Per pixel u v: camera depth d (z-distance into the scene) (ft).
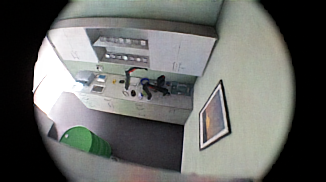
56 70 8.075
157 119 8.823
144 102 6.939
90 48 5.385
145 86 5.866
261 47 1.814
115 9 4.698
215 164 2.885
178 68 5.607
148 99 6.929
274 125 1.358
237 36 2.727
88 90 7.293
